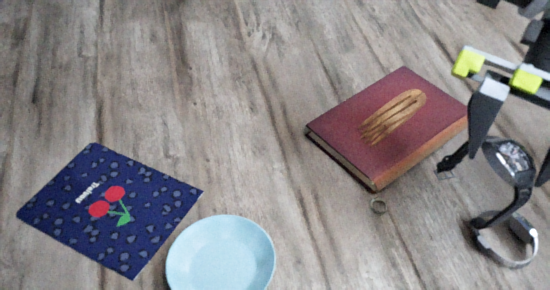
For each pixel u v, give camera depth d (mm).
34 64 802
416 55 830
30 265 576
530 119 737
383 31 871
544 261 588
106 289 558
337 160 678
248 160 680
